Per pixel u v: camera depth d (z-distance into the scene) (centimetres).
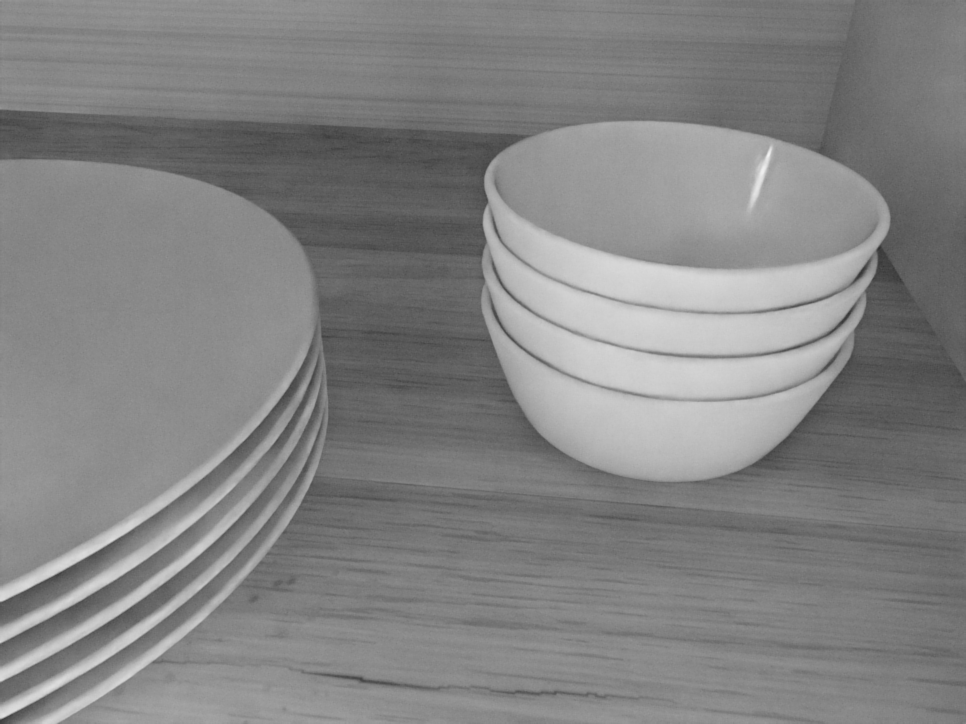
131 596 20.2
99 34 60.1
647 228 33.8
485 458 31.5
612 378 25.7
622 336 24.8
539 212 31.8
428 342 38.0
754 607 26.0
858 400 34.7
